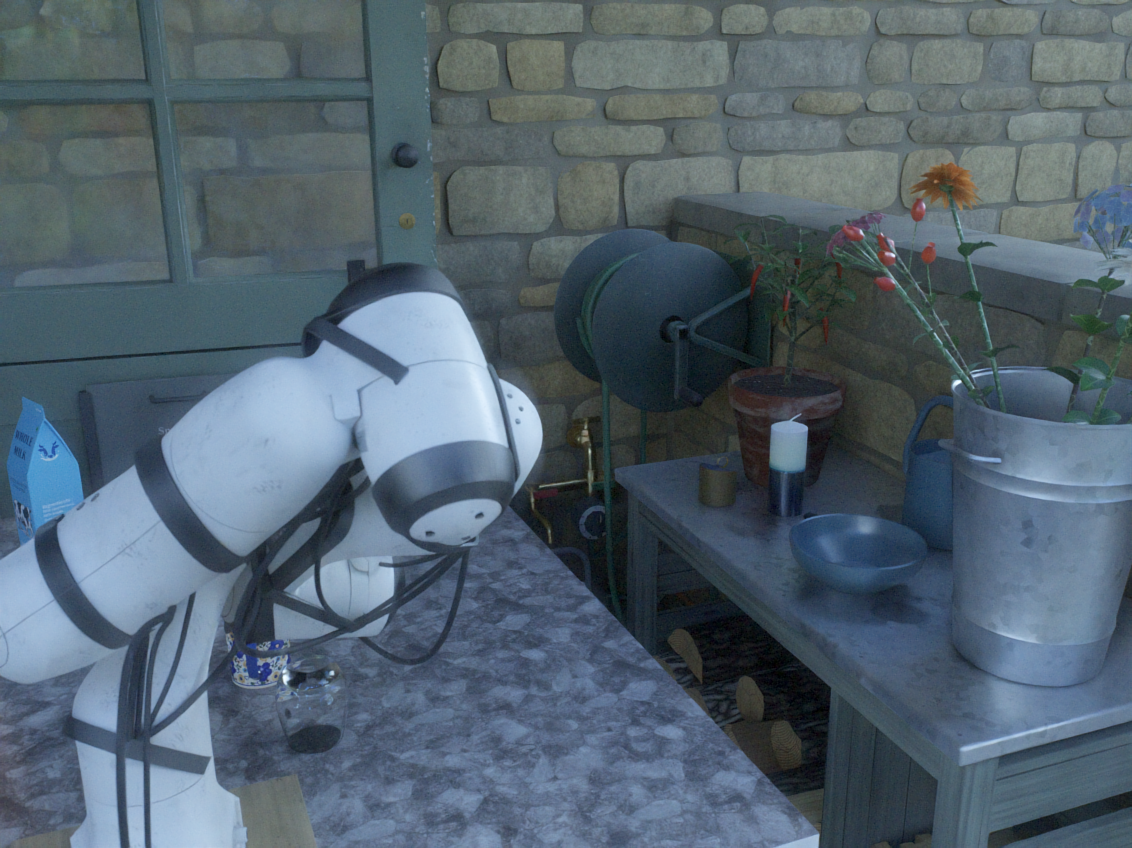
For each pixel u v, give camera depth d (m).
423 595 1.635
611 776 1.212
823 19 2.631
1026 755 1.221
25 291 2.048
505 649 1.480
